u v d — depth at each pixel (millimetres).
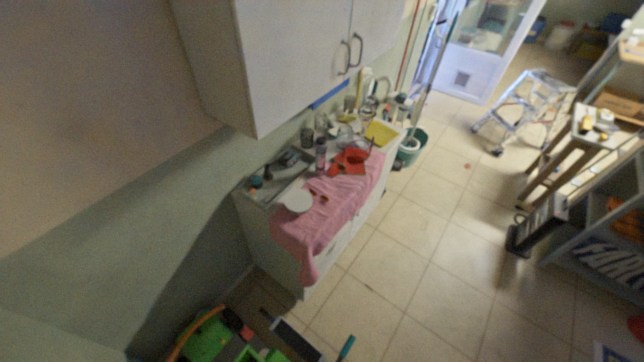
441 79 3772
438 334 1748
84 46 642
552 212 1816
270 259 1648
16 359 648
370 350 1679
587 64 4642
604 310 1870
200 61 823
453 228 2304
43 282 823
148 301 1252
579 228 2166
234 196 1368
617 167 1787
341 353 1127
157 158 942
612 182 1852
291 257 1383
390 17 1269
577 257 1943
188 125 982
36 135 647
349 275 2004
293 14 758
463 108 3592
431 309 1852
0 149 607
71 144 714
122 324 1185
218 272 1644
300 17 786
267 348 1675
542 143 3000
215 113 963
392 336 1735
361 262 2076
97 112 729
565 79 4237
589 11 4704
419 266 2064
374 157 1567
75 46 629
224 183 1298
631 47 2944
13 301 778
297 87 935
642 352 1699
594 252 1868
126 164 862
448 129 3266
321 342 1703
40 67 598
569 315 1843
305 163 1517
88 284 953
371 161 1543
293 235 1201
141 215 999
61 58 619
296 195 1281
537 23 4953
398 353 1671
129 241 1010
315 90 1038
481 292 1938
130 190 916
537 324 1800
